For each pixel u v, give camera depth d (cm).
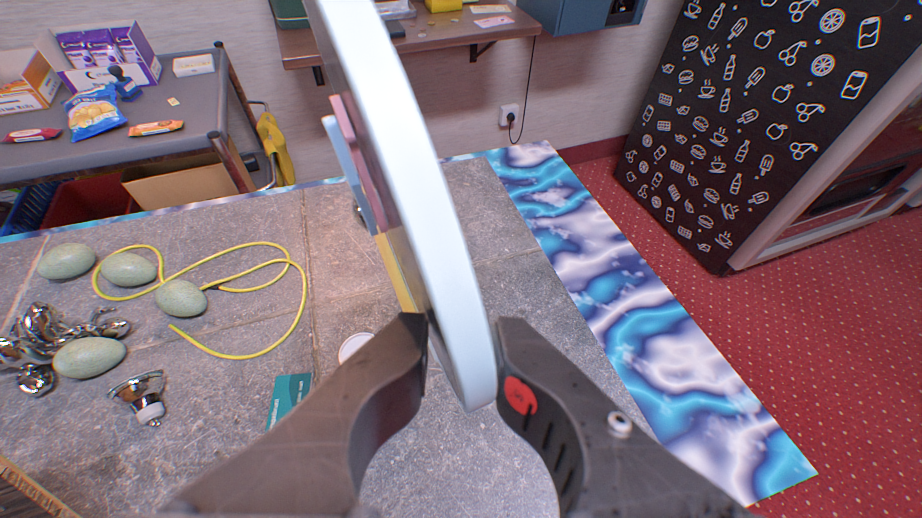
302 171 166.2
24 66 100.4
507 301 67.5
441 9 126.1
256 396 56.1
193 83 105.2
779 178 133.7
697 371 59.7
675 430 54.0
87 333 57.9
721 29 138.8
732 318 159.2
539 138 201.8
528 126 193.1
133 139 87.7
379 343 10.4
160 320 63.9
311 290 68.3
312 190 85.8
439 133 177.1
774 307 163.0
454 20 121.8
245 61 128.6
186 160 106.3
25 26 104.2
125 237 75.8
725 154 149.8
